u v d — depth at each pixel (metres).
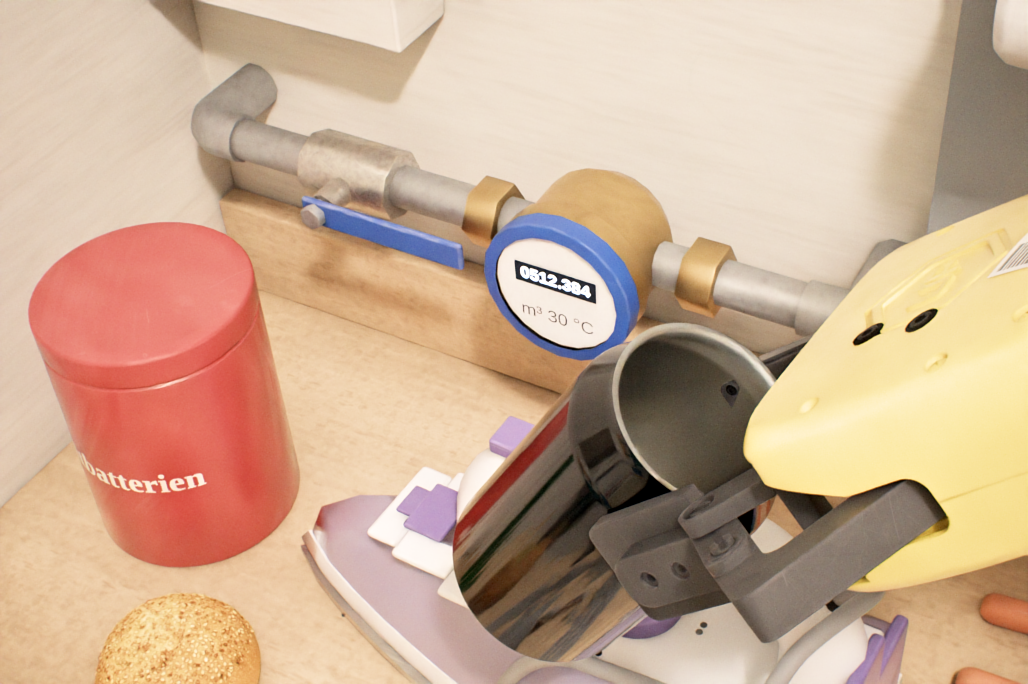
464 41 0.700
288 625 0.691
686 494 0.370
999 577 0.691
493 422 0.784
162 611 0.657
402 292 0.809
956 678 0.641
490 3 0.678
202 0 0.712
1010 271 0.316
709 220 0.693
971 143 0.576
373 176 0.701
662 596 0.383
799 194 0.657
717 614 0.589
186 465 0.675
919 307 0.338
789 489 0.333
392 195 0.706
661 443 0.476
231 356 0.658
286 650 0.681
